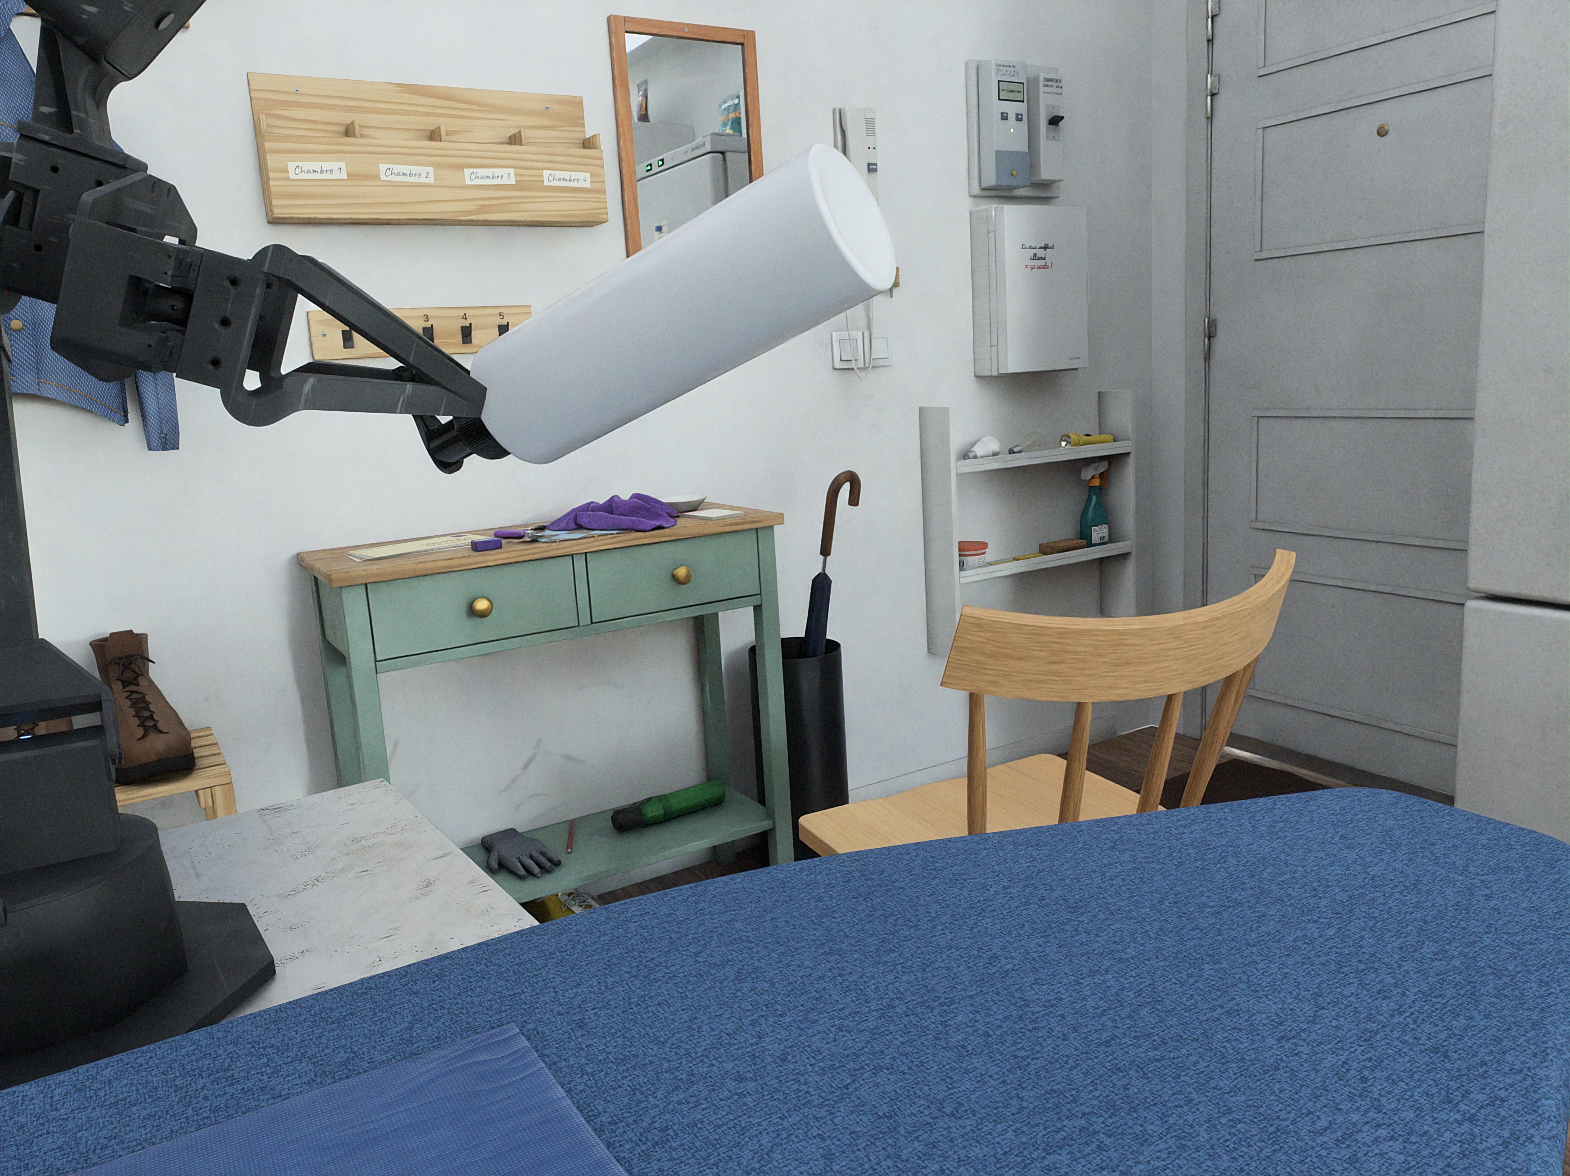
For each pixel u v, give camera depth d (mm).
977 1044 368
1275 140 2709
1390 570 2622
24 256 348
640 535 2028
